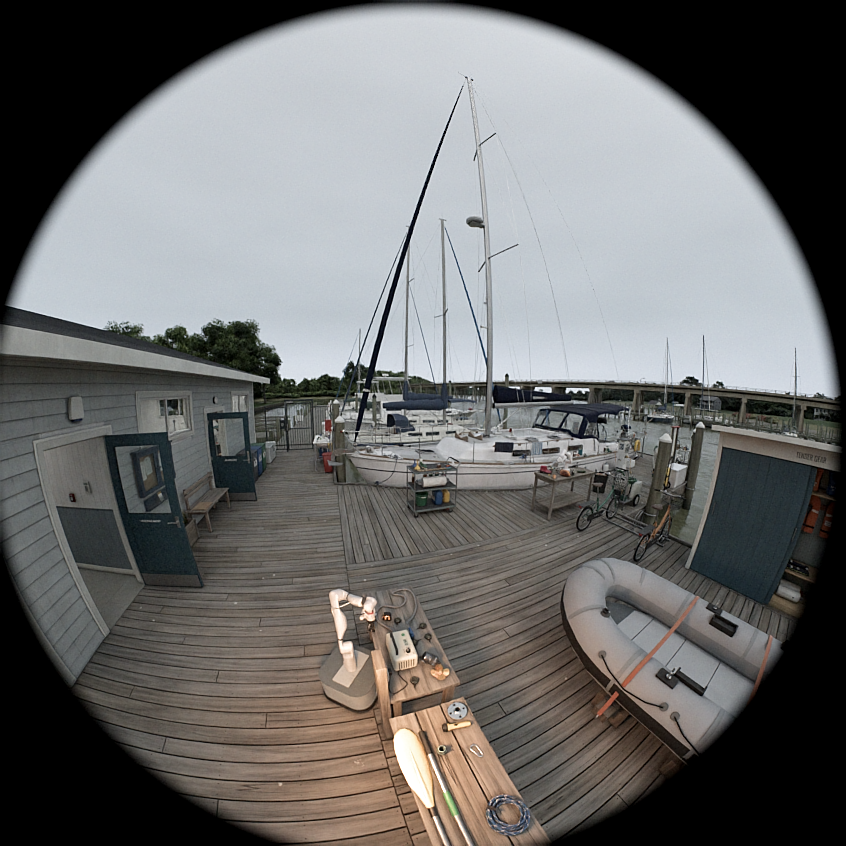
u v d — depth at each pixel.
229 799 0.519
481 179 7.055
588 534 4.087
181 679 1.282
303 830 0.470
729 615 1.051
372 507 5.540
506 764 0.964
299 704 1.420
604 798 0.513
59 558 1.027
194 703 1.120
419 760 0.760
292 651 1.957
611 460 8.225
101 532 2.089
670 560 2.866
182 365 3.031
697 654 1.067
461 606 2.734
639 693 0.896
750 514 1.773
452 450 7.940
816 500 1.046
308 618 2.431
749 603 1.461
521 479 6.988
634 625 1.637
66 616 0.890
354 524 4.751
